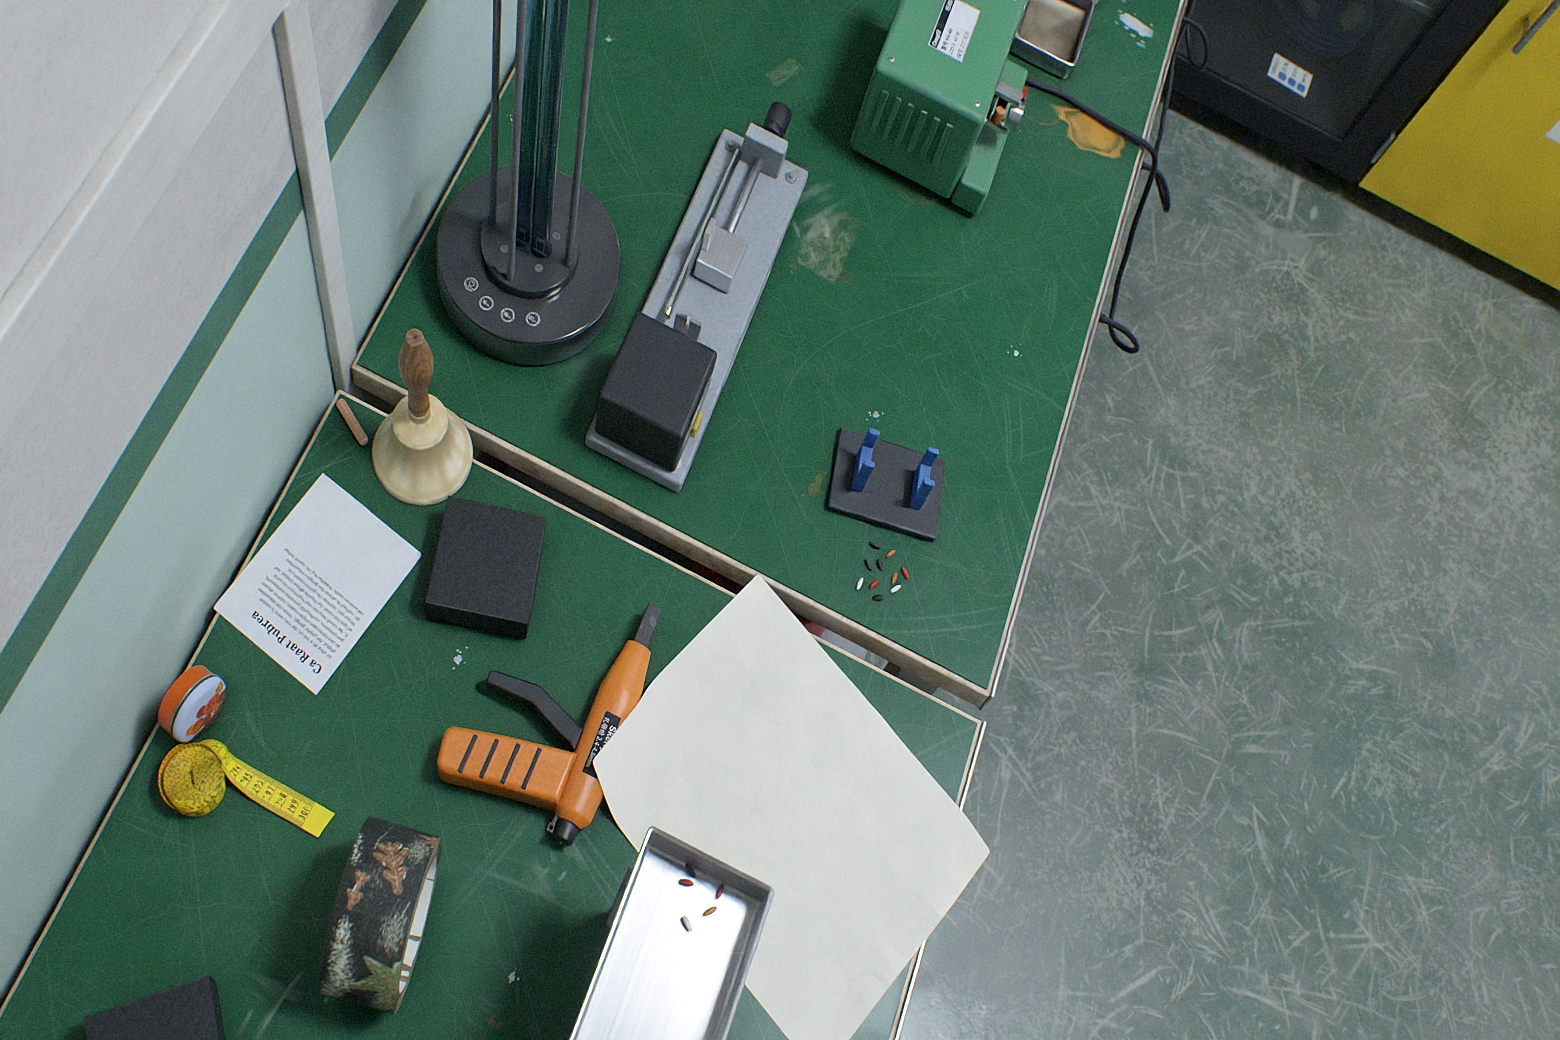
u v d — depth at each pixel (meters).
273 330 1.005
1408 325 2.413
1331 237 2.452
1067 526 2.132
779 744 1.113
